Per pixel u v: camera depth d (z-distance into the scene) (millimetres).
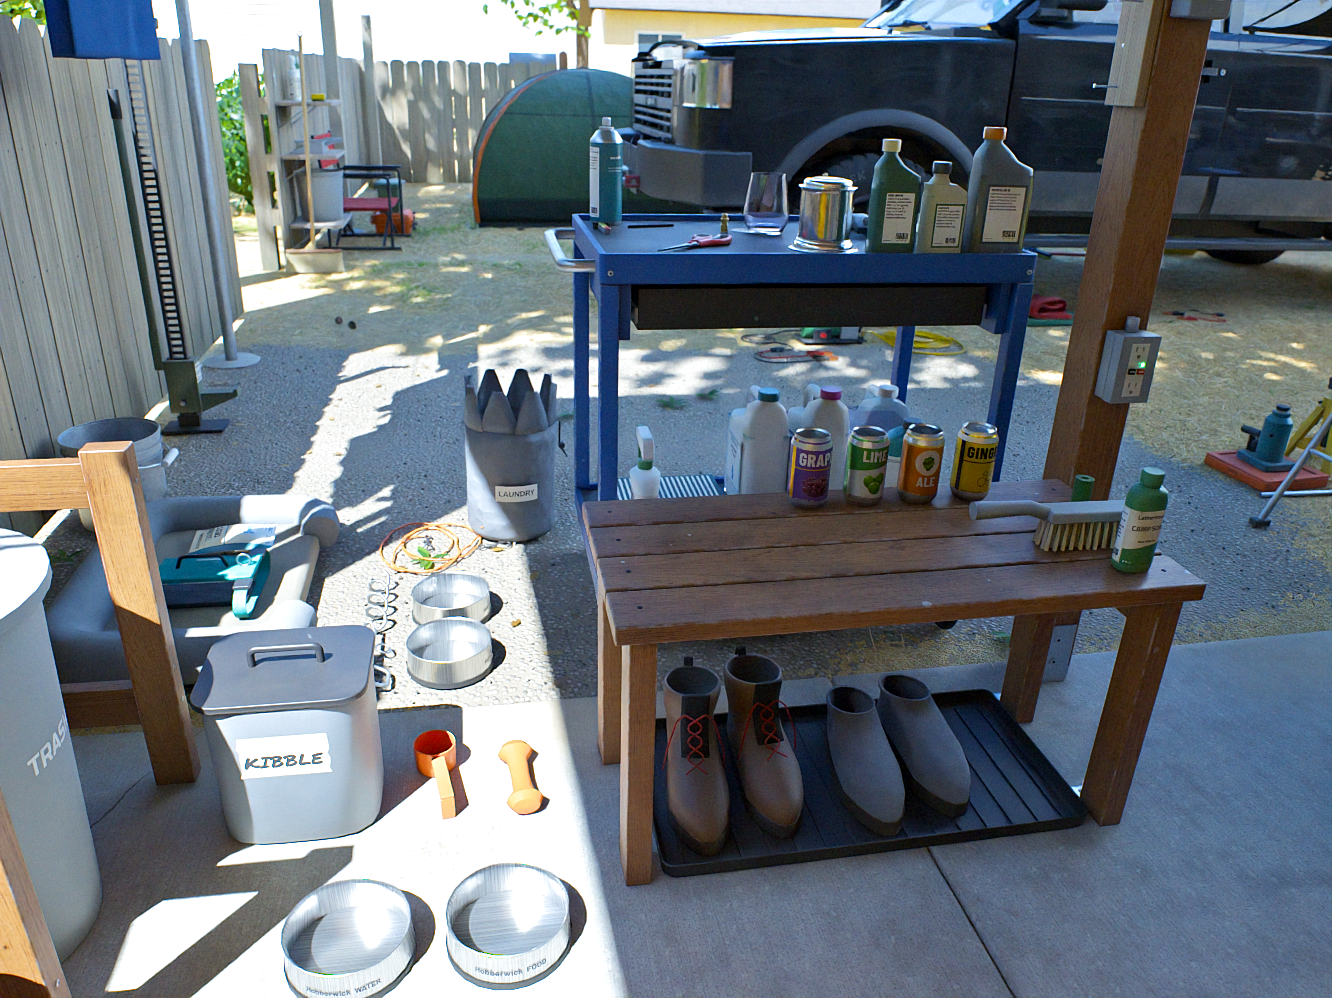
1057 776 1606
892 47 4126
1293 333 4821
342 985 1180
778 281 1656
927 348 4294
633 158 4912
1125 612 1454
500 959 1213
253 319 4474
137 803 1517
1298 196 4758
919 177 1652
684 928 1329
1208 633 2110
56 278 2474
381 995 1209
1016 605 1300
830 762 1630
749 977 1257
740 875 1422
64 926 1224
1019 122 4355
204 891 1358
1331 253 7552
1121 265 1574
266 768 1384
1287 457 3026
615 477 1749
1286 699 1867
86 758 1611
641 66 5213
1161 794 1605
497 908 1346
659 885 1400
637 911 1354
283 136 5532
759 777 1514
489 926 1317
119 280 2921
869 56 4124
